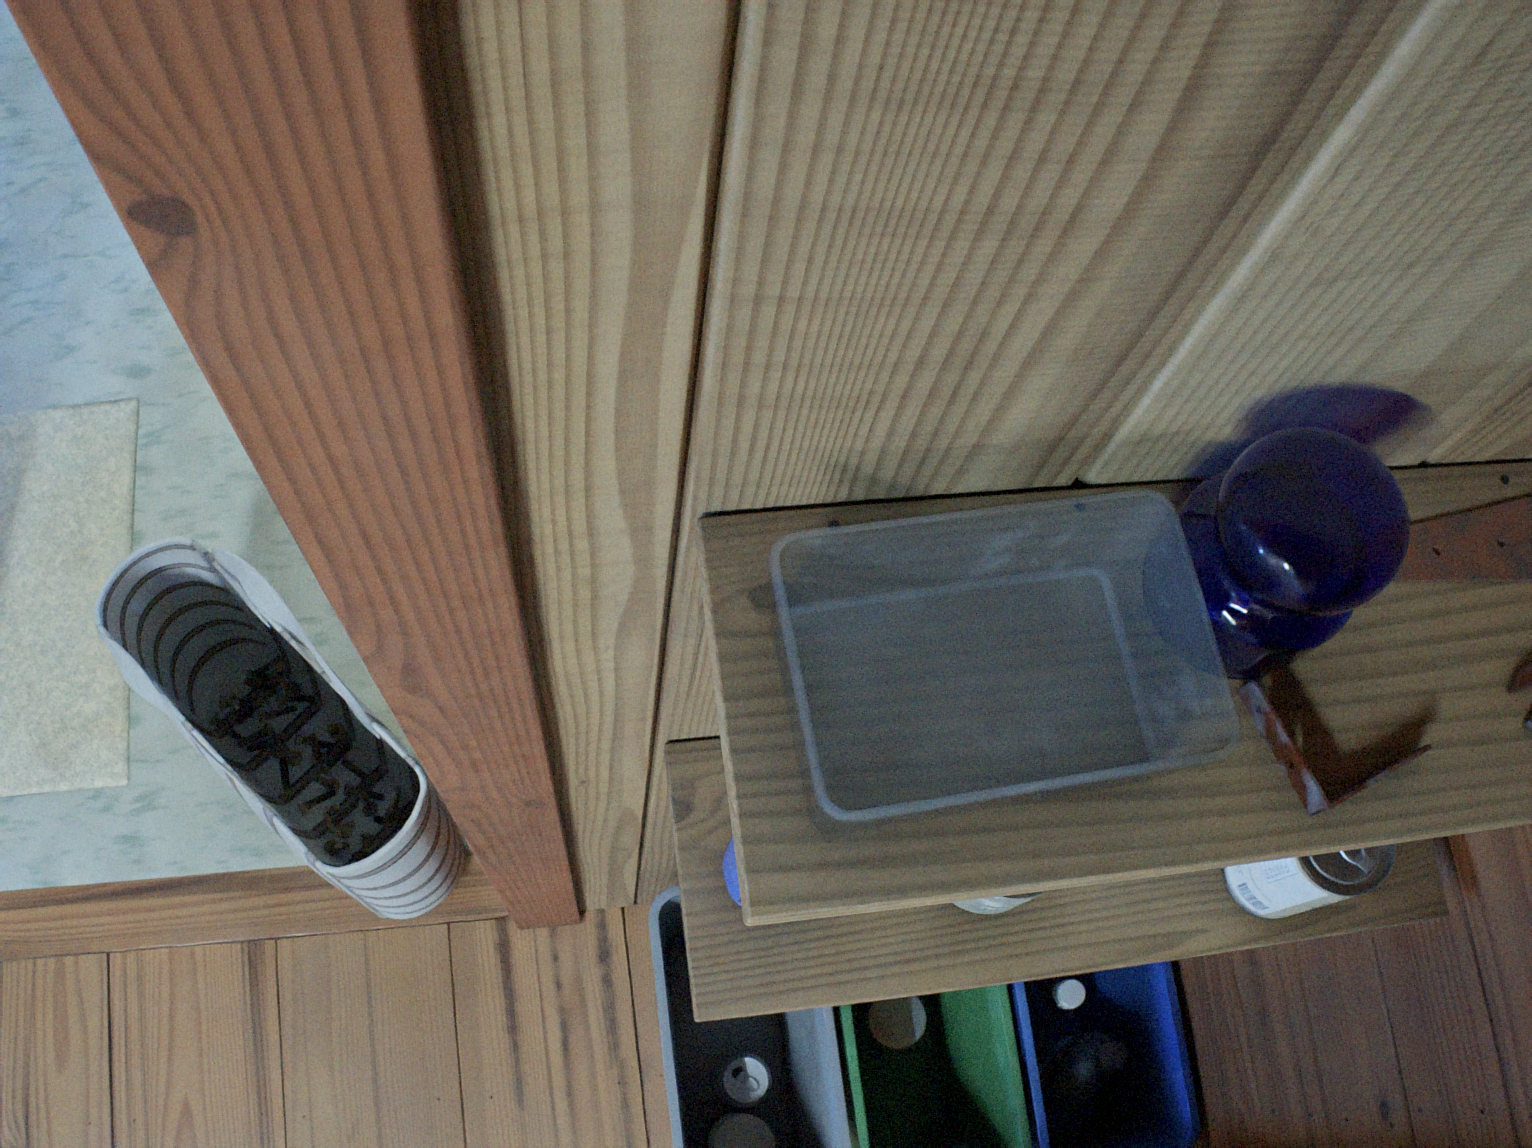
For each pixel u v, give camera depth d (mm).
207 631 1714
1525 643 567
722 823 912
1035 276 417
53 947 1672
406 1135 1627
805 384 471
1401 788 543
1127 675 552
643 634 711
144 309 1970
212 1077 1634
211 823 1734
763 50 308
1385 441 566
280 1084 1637
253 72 271
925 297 423
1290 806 538
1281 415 531
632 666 763
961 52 314
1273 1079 1267
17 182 2036
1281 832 535
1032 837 529
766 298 415
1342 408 530
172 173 298
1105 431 532
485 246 372
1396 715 553
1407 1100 1035
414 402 417
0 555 1829
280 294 351
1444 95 340
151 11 250
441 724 768
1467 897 943
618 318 416
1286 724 549
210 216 315
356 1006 1672
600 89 315
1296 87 335
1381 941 1064
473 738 804
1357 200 387
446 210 328
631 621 690
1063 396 499
